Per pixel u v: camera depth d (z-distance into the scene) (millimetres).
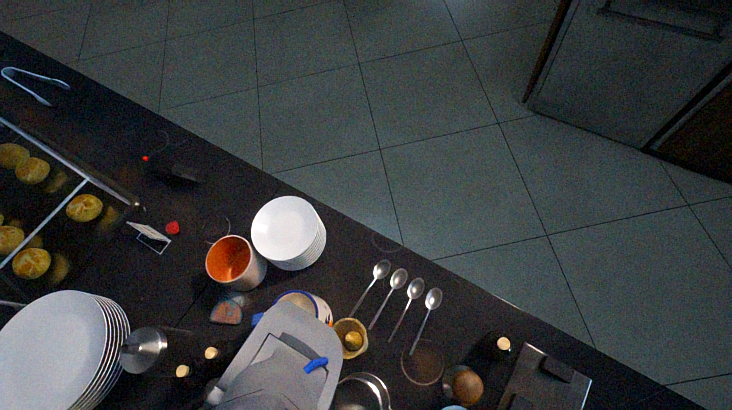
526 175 1687
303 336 324
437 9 2233
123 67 2350
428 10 2238
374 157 1826
